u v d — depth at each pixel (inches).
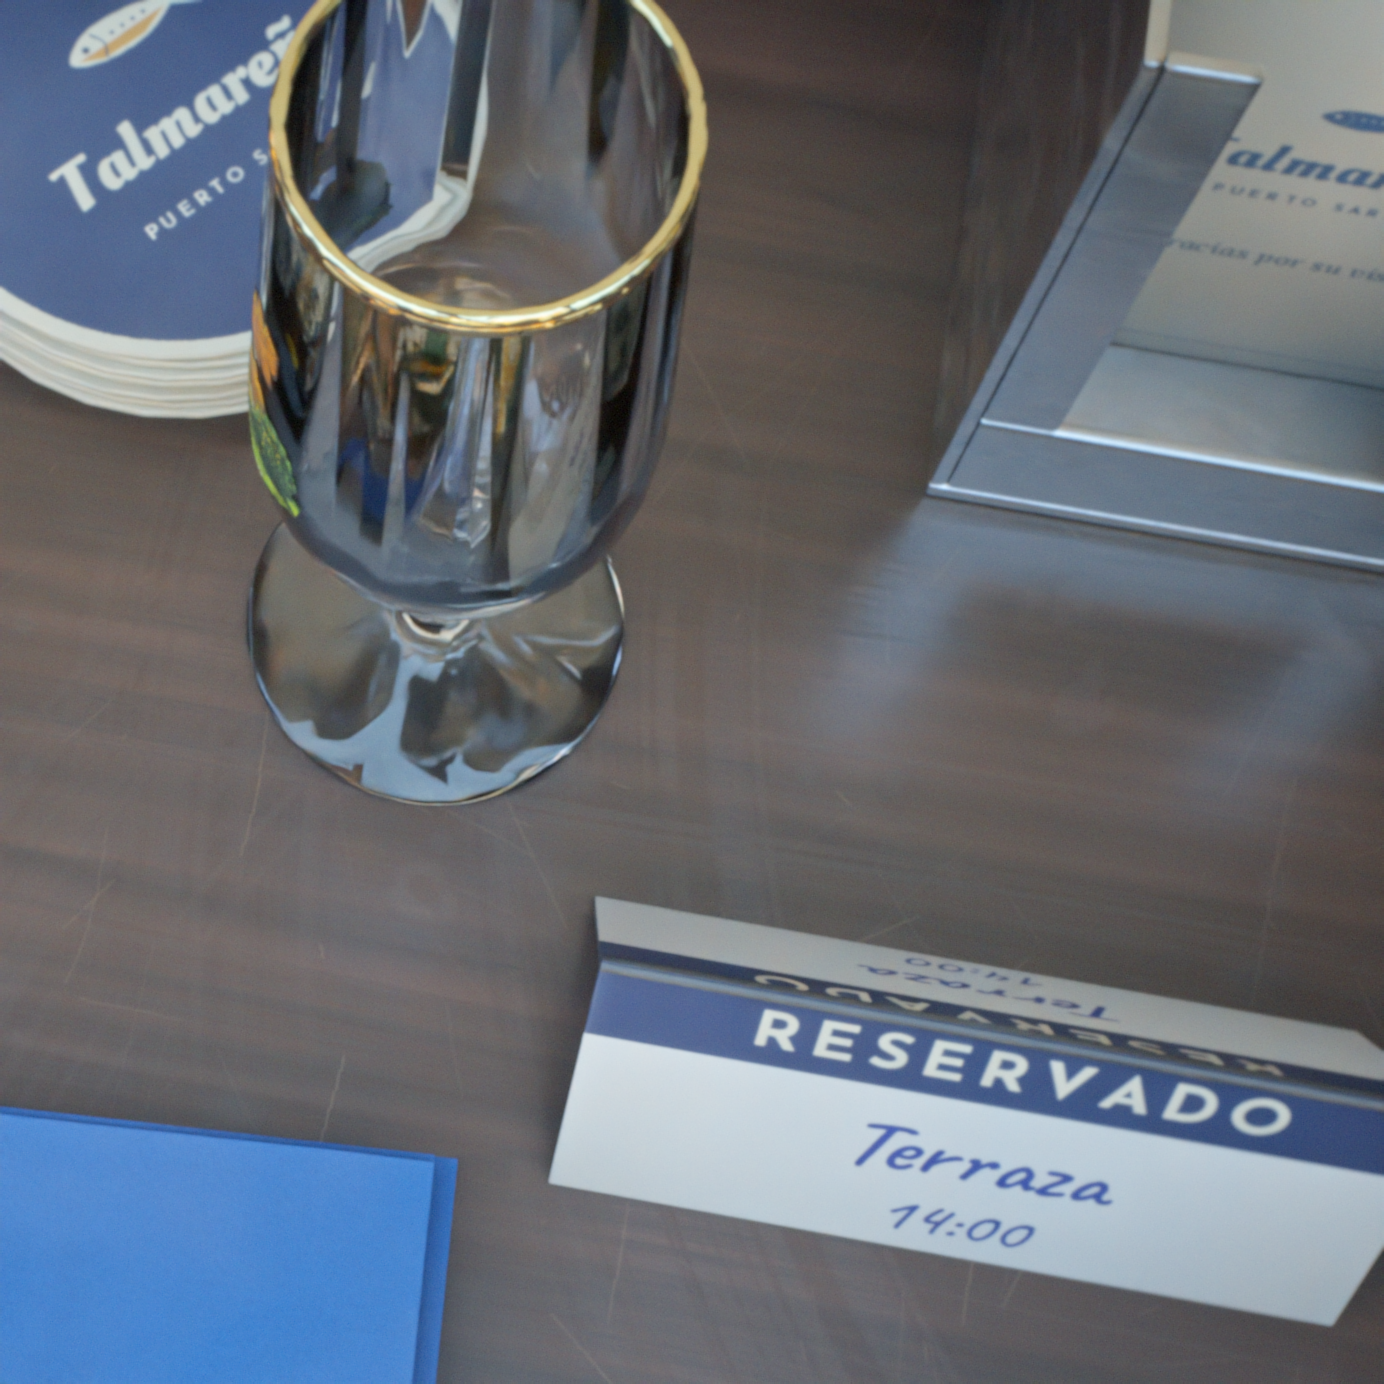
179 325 18.16
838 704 18.36
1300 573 18.62
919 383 18.96
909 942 17.95
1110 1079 15.91
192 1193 16.57
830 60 19.60
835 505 18.73
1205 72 13.72
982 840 18.13
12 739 18.27
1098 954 17.94
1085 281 15.76
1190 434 18.71
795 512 18.72
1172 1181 16.51
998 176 17.87
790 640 18.48
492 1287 17.36
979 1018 16.08
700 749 18.28
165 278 18.25
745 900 18.02
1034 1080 16.03
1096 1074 15.90
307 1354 16.32
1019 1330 17.31
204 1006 17.81
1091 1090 16.01
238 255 18.30
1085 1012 16.84
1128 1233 16.94
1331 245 17.24
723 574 18.60
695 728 18.32
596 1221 17.47
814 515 18.71
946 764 18.26
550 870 18.06
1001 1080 16.07
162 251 18.30
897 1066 16.13
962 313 18.41
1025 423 17.51
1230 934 17.97
